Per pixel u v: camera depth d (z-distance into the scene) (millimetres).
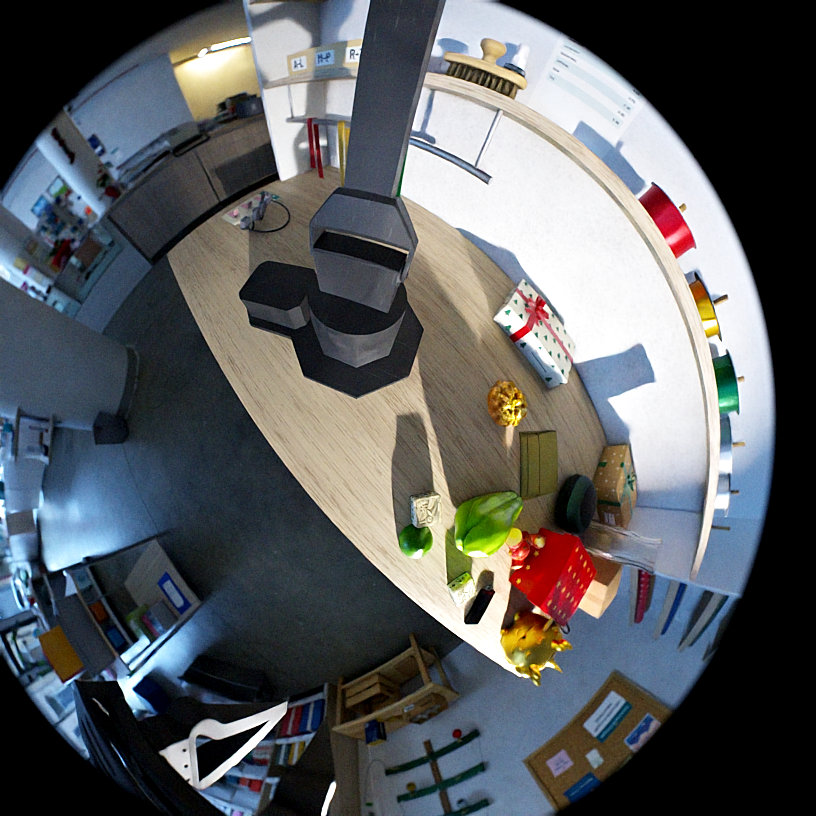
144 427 1098
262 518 1075
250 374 270
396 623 1005
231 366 271
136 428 1091
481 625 228
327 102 165
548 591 160
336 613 1005
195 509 1051
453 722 369
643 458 186
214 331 278
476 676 583
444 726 368
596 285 165
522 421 279
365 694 681
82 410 650
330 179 357
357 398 269
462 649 834
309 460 258
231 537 1044
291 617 984
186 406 1140
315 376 264
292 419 264
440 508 235
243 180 1317
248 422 1147
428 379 280
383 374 268
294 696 819
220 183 1162
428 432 269
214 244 309
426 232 329
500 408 262
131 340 1191
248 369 271
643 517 178
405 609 1024
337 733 464
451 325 295
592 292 181
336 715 561
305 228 317
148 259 1258
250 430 1142
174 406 1135
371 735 375
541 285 274
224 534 1043
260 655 902
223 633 910
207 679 616
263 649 916
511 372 290
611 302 154
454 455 267
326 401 269
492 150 133
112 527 936
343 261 150
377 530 250
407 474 261
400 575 241
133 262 1064
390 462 262
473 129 116
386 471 260
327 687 834
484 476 264
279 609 988
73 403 554
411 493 258
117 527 946
